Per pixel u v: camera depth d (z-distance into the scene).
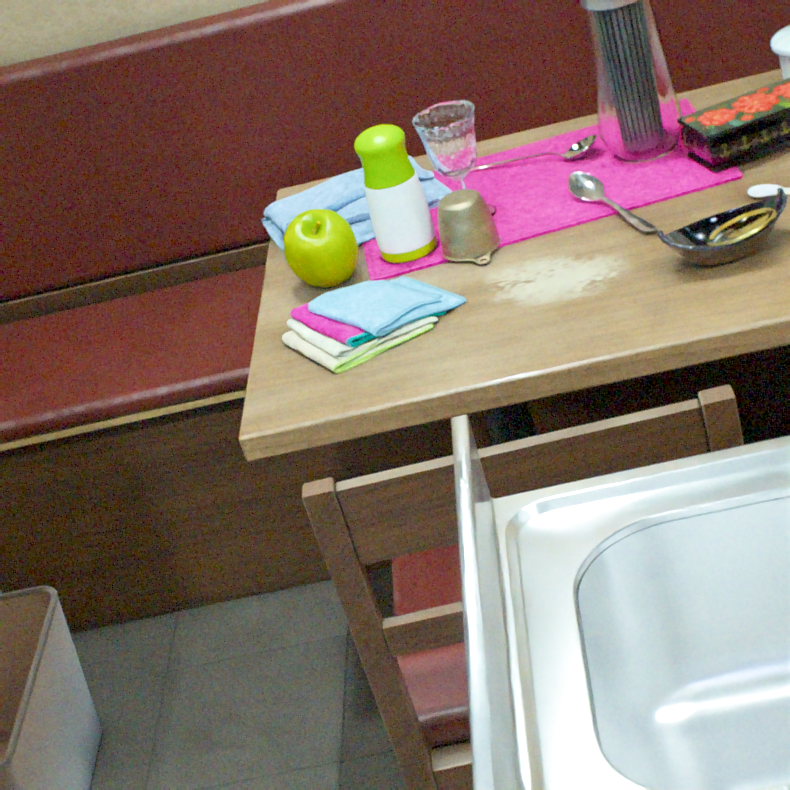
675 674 1.644
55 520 3.098
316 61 3.084
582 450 1.817
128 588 3.162
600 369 2.082
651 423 1.803
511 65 3.084
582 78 3.093
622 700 1.608
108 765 2.876
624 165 2.488
